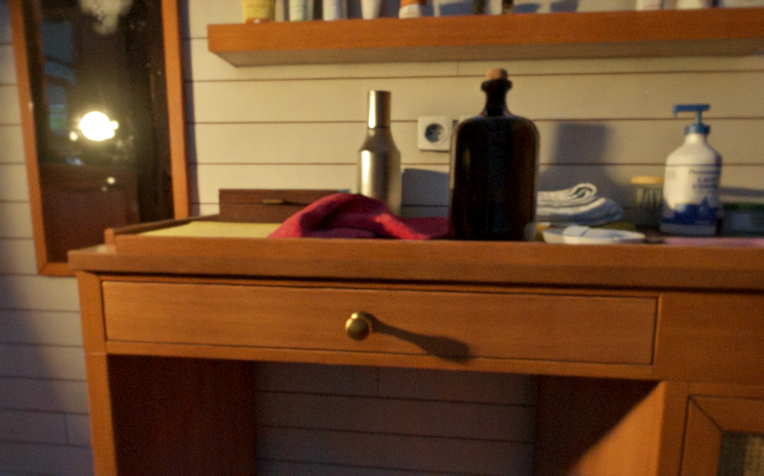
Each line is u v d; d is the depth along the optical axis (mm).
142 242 469
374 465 983
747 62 794
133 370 569
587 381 644
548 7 816
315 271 453
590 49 763
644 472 477
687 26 697
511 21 723
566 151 848
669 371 440
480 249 433
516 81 840
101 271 490
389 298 459
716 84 805
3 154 971
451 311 455
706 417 442
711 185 638
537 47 753
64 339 1020
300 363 967
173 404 664
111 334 499
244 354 486
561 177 856
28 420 1061
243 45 774
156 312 490
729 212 671
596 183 850
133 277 486
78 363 1025
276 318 476
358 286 461
